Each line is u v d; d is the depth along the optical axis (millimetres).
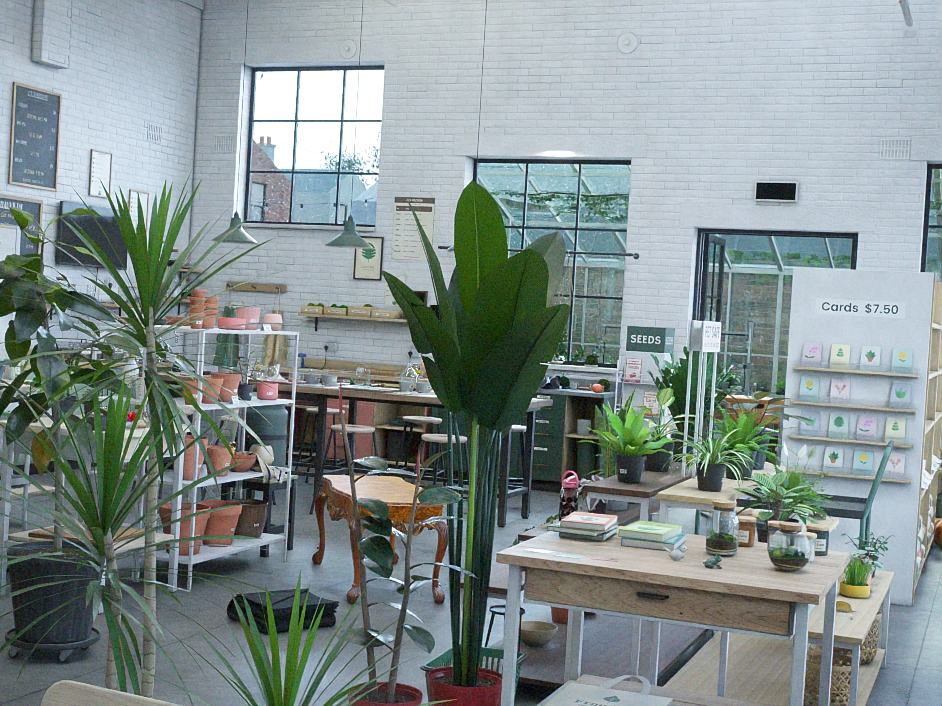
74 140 11848
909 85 11001
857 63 11159
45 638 5368
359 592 7068
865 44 11133
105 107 12218
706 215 11626
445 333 4318
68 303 5389
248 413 7945
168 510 6971
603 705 4388
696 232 11792
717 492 5124
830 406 7723
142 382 6977
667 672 5803
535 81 12217
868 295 7644
